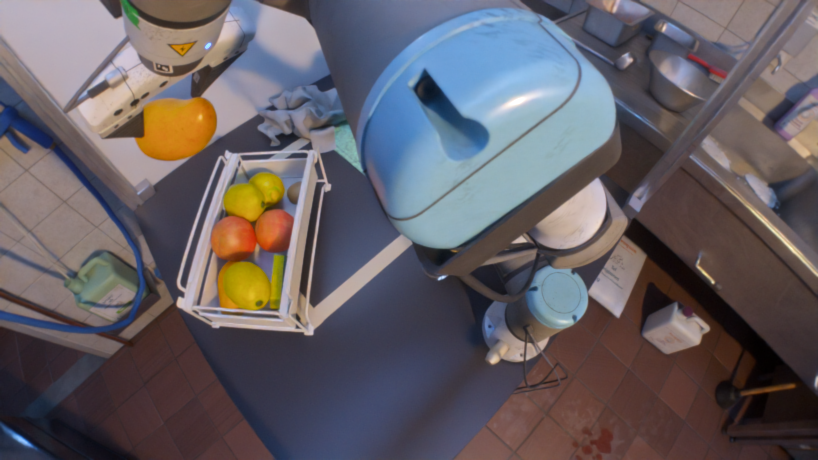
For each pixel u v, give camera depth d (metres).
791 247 0.533
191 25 0.131
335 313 0.604
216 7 0.129
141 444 1.007
